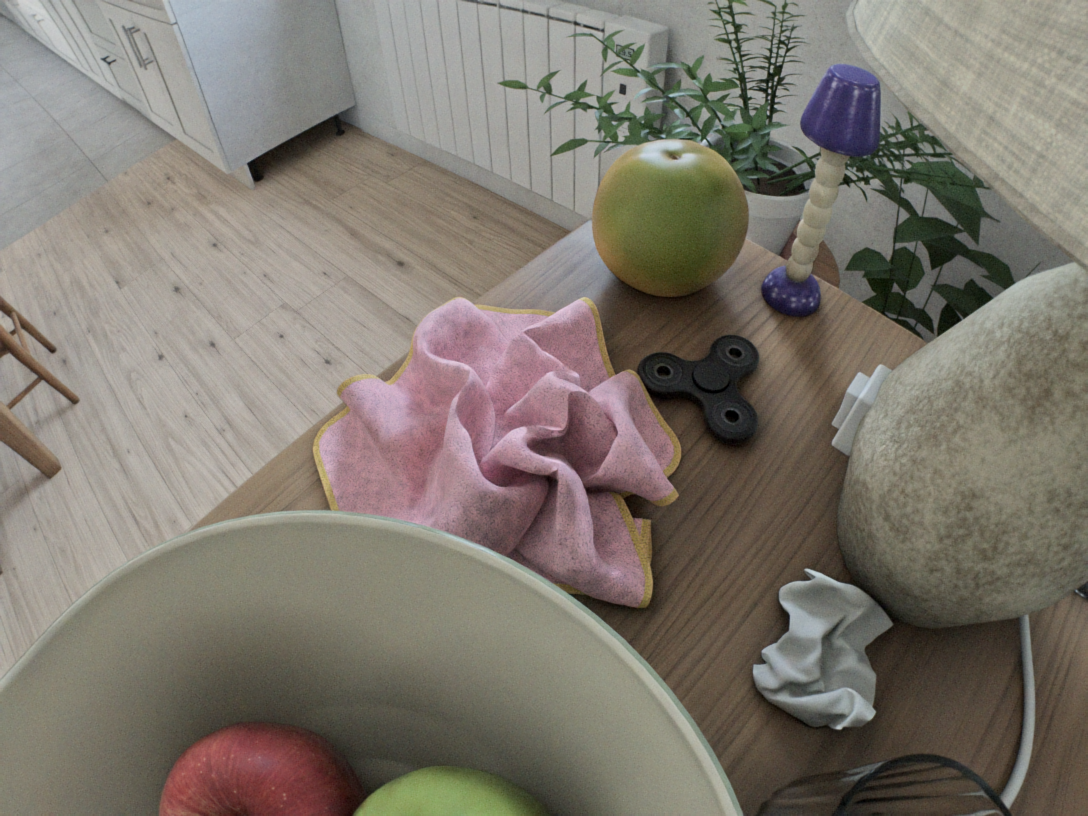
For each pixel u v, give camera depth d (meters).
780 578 0.285
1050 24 0.070
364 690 0.226
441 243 1.815
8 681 0.149
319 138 2.279
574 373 0.335
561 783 0.199
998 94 0.079
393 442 0.311
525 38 1.303
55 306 1.769
